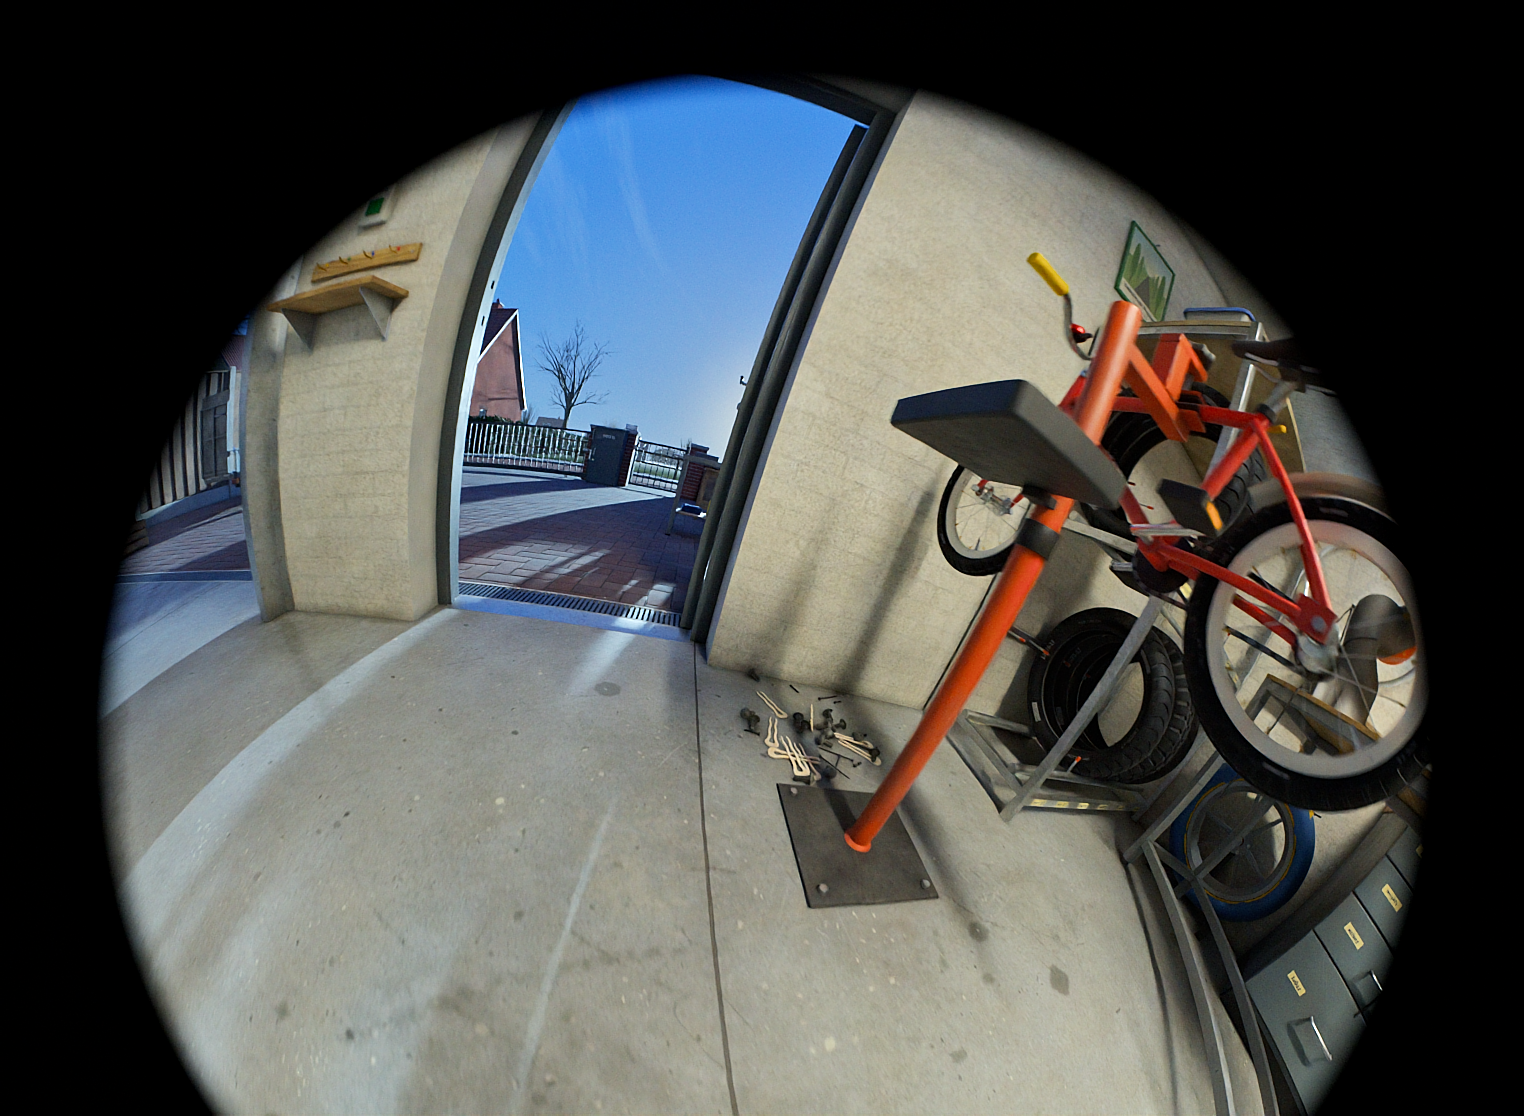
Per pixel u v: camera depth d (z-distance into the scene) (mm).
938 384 747
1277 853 717
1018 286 525
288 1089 127
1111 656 1256
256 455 358
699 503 3959
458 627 950
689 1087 352
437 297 383
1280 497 178
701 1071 372
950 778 1117
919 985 546
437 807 520
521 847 535
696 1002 445
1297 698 466
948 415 303
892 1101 382
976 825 962
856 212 442
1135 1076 409
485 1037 311
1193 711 850
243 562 793
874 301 595
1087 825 1184
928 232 445
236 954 181
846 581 1102
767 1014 457
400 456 610
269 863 292
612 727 833
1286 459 372
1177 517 280
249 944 203
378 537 716
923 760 626
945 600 1185
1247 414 173
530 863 520
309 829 369
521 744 700
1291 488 147
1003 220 379
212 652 439
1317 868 527
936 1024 491
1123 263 365
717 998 458
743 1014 449
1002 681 1449
